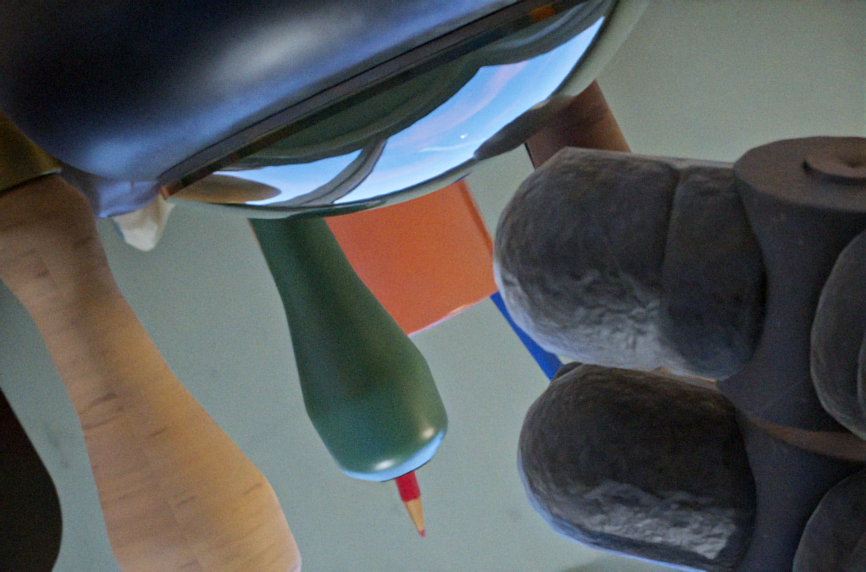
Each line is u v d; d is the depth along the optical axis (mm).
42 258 210
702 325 99
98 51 140
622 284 99
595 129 221
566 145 221
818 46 542
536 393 633
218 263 657
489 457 653
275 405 677
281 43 137
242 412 684
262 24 135
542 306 101
